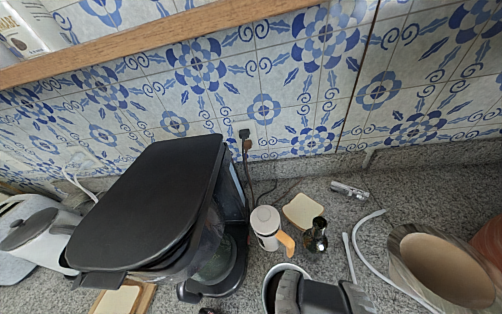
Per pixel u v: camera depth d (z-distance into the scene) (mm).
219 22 152
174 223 183
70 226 397
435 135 462
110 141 567
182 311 378
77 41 353
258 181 634
